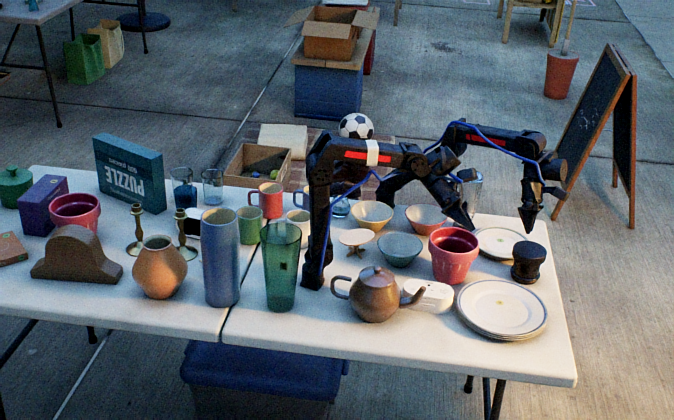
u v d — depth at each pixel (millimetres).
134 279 1889
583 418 2630
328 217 1883
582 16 7457
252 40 6231
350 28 4486
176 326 1847
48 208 2154
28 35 6047
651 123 5072
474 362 1782
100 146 2304
